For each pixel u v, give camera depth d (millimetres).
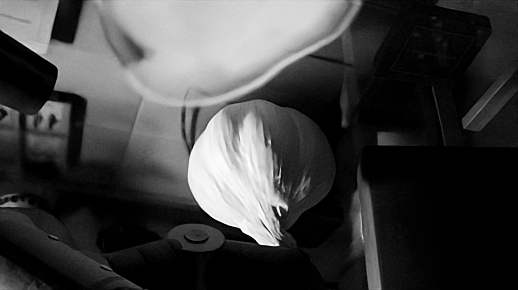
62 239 282
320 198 229
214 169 216
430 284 225
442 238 236
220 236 166
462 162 256
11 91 199
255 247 164
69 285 105
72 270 107
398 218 240
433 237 236
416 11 490
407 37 508
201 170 219
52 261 108
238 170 211
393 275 226
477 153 259
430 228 238
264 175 209
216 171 216
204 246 161
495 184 250
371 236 240
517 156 259
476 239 236
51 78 206
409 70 537
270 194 212
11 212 125
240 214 217
